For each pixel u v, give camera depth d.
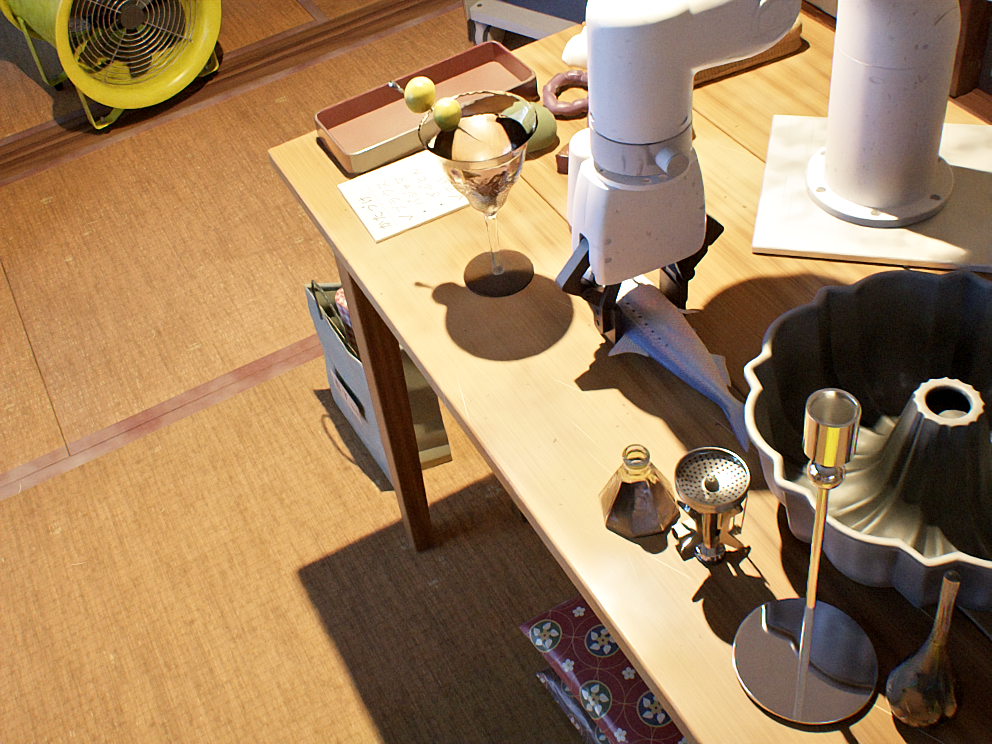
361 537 1.784
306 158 1.302
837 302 0.908
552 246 1.134
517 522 1.760
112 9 2.559
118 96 2.613
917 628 0.798
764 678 0.783
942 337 0.921
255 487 1.885
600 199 0.915
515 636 1.624
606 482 0.924
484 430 0.981
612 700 1.363
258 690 1.625
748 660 0.794
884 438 0.891
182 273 2.301
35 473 1.978
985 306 0.888
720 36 0.840
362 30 2.864
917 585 0.757
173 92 2.684
